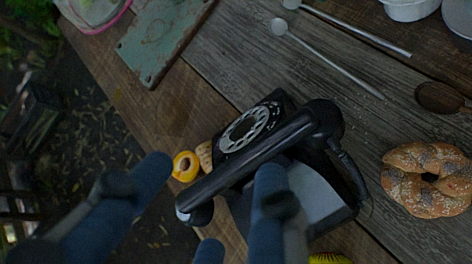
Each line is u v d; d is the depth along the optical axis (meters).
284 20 0.491
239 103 0.510
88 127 2.189
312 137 0.297
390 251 0.352
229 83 0.531
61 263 0.080
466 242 0.318
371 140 0.389
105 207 0.105
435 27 0.380
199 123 0.546
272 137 0.298
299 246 0.089
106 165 1.984
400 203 0.348
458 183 0.310
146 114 0.626
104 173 0.115
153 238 1.635
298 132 0.288
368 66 0.412
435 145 0.333
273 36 0.505
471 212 0.321
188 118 0.562
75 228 0.094
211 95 0.546
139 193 0.120
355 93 0.413
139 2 0.731
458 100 0.345
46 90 2.433
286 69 0.477
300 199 0.335
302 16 0.484
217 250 0.161
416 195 0.326
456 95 0.347
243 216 0.357
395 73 0.392
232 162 0.316
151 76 0.620
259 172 0.140
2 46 3.092
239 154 0.314
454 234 0.324
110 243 0.098
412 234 0.343
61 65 2.611
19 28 2.526
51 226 2.149
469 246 0.316
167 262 1.551
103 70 0.745
